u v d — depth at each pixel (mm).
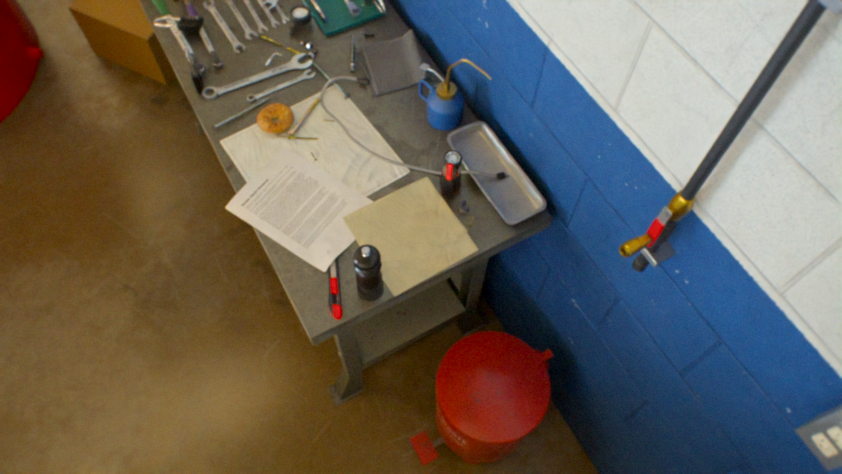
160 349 2193
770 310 1010
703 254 1097
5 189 2492
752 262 999
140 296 2286
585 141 1271
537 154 1473
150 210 2456
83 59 2819
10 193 2483
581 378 1818
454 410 1695
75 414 2084
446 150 1569
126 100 2713
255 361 2178
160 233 2409
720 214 1017
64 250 2369
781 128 842
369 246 1257
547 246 1639
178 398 2114
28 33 2753
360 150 1565
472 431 1671
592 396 1803
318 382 2147
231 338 2216
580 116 1249
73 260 2350
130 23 2573
